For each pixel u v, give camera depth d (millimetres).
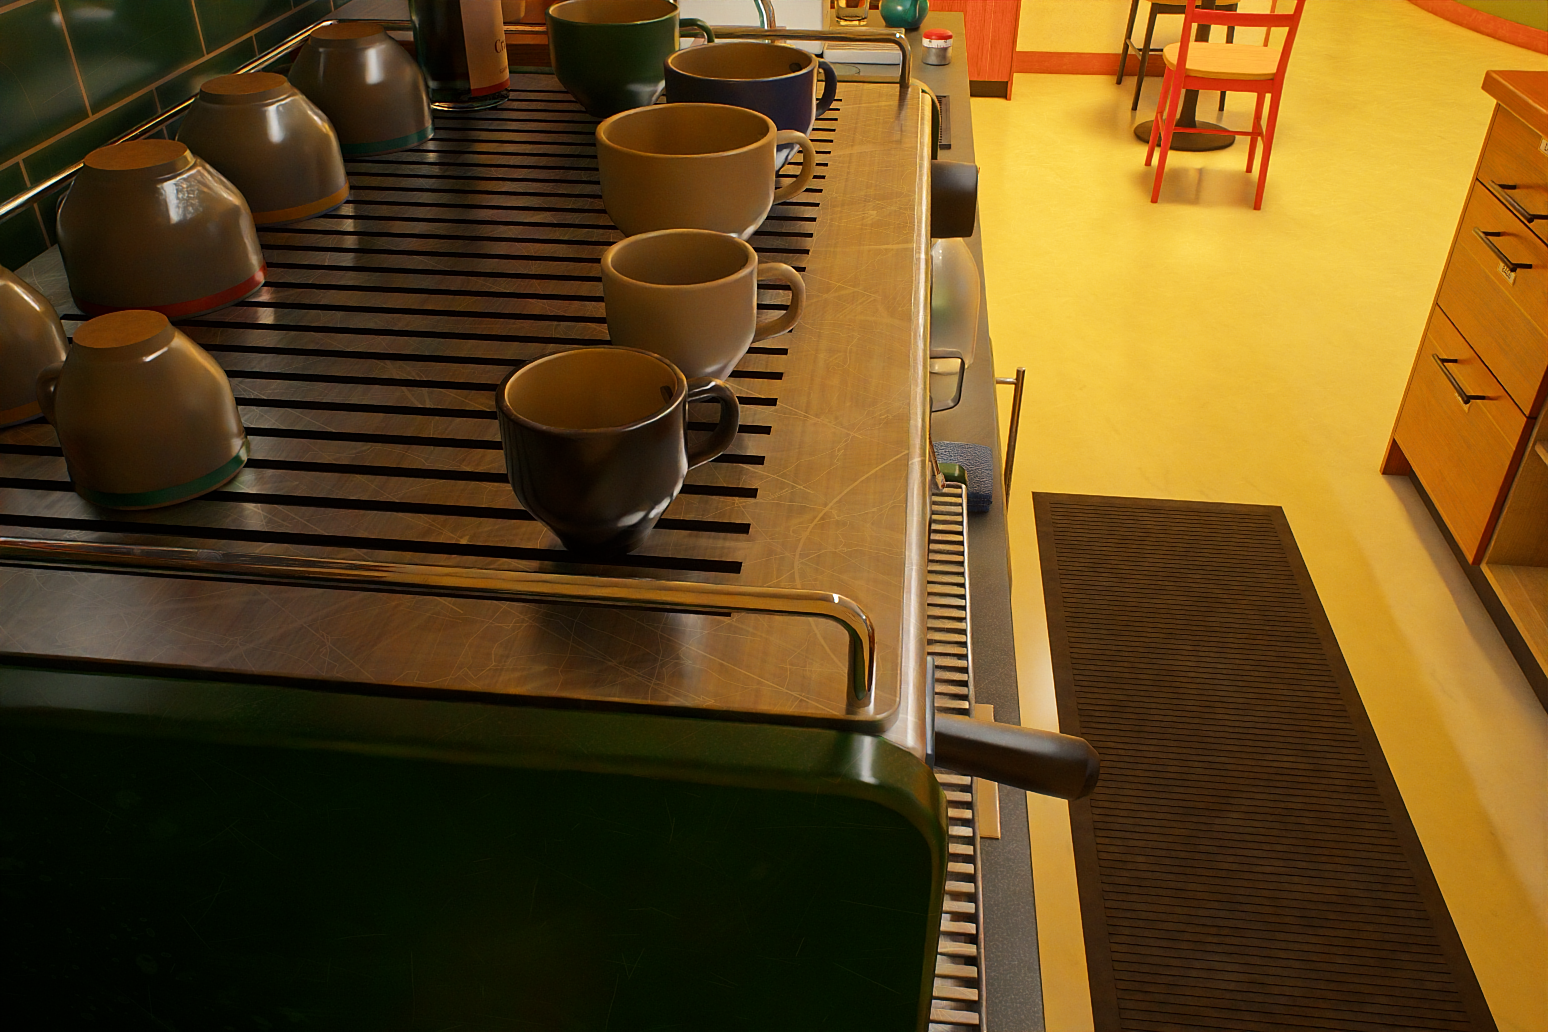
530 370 421
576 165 765
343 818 372
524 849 370
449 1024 424
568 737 356
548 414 435
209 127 662
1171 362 3461
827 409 512
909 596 419
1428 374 2749
